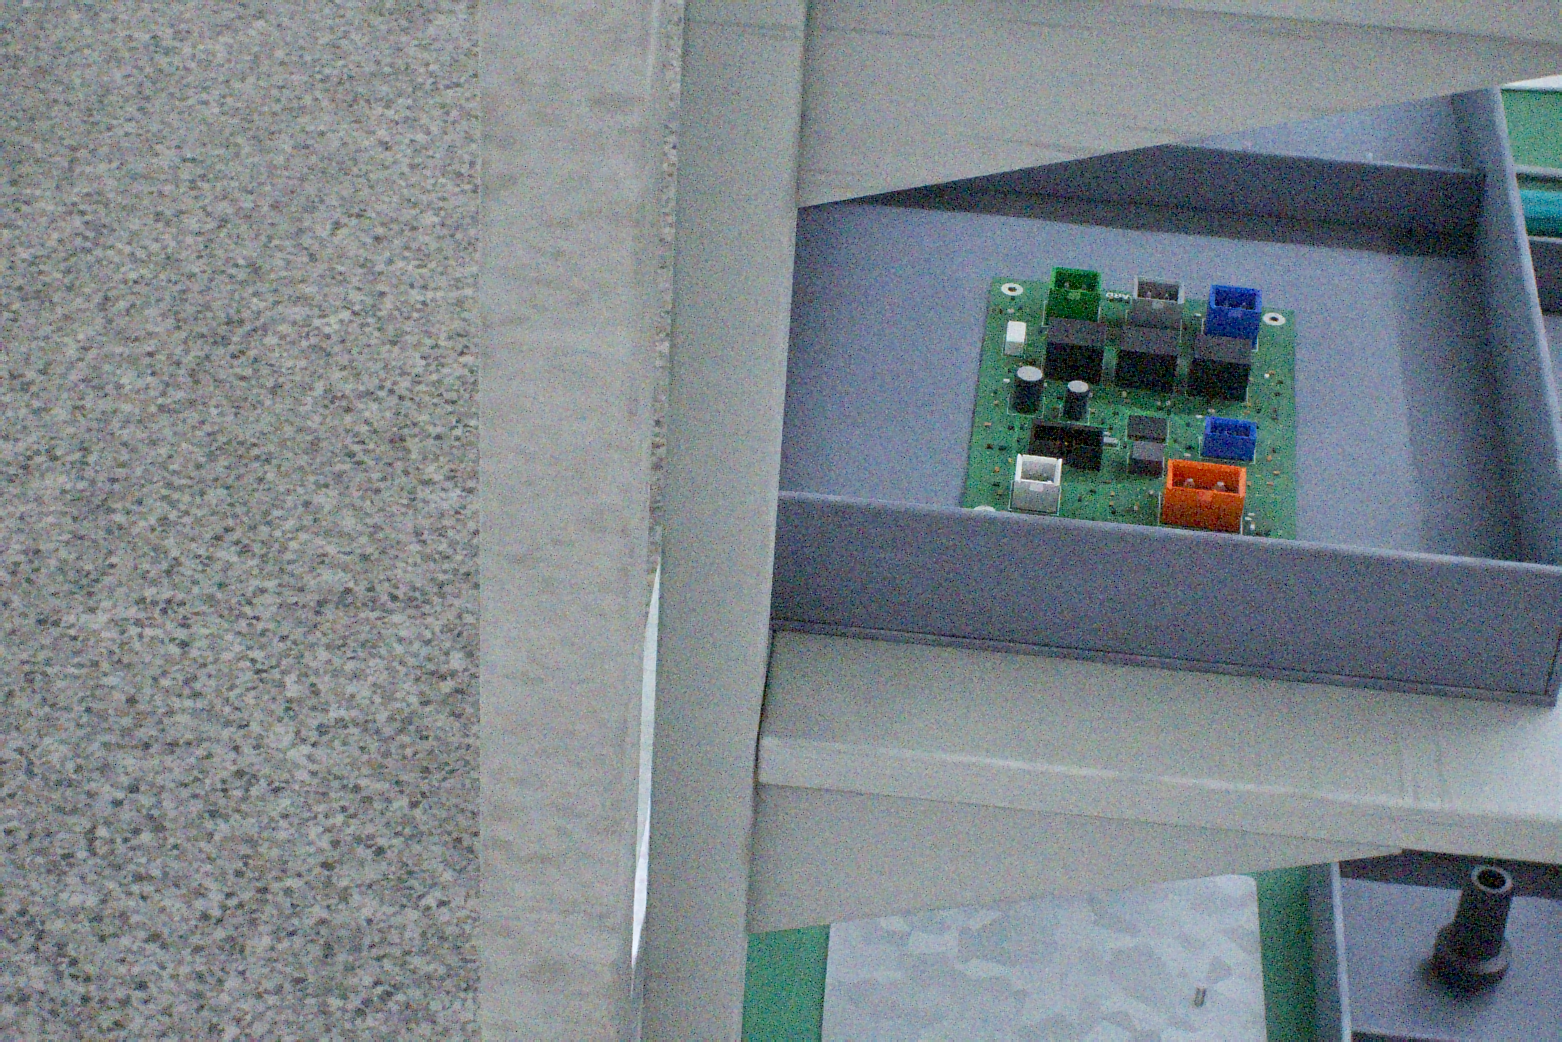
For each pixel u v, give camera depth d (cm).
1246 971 136.0
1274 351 108.2
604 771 86.3
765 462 85.8
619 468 80.1
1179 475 100.6
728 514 87.0
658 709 91.4
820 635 95.6
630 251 76.3
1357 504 101.7
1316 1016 134.2
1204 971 135.9
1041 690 94.2
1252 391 106.2
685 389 84.6
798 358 106.6
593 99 73.9
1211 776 91.5
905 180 81.7
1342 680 94.9
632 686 85.7
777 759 92.2
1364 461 103.6
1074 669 95.0
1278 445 103.8
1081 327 105.9
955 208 114.7
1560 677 94.1
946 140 80.9
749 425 85.1
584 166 75.0
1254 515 100.6
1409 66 78.5
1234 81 79.2
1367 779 91.8
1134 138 80.4
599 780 86.5
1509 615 92.9
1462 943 134.2
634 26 72.6
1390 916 138.9
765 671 93.5
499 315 77.7
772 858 96.2
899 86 80.1
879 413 104.3
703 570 88.2
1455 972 134.5
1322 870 136.6
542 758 86.2
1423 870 141.3
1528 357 102.3
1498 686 94.5
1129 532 92.4
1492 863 141.9
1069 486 101.4
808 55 79.8
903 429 103.6
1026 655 95.4
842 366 106.3
